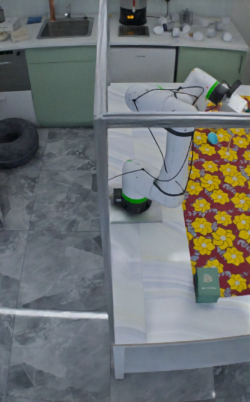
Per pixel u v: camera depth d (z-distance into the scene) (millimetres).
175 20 2941
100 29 823
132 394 1887
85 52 2762
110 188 1940
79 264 2463
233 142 2176
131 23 2838
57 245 2562
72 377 1955
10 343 2083
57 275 2407
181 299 1528
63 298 2298
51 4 2756
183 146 1384
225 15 3033
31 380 1931
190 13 2827
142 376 1961
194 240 1723
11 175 3005
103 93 640
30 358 2025
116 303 1520
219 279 1584
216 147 2145
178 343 1455
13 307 2247
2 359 2010
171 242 1719
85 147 3215
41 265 2456
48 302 2277
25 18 3063
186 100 1671
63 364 2008
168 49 2742
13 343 2085
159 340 1409
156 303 1518
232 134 2225
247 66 3446
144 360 1806
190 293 1545
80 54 2775
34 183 2944
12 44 2697
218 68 2844
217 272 1529
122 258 1665
